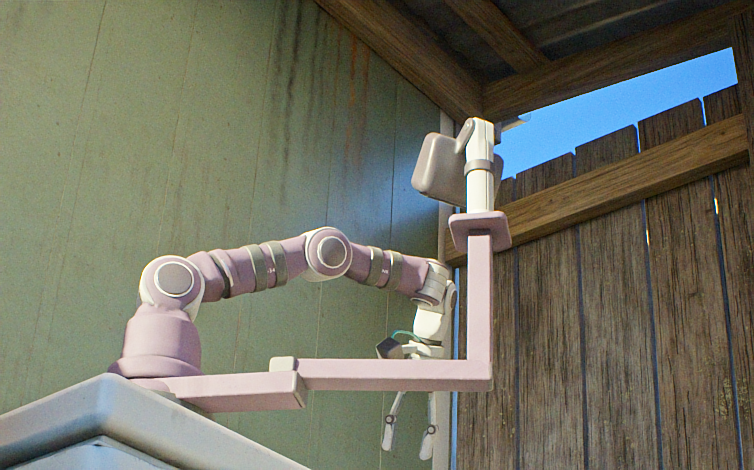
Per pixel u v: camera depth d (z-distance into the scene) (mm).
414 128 2574
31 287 1669
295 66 2293
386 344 1430
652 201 2245
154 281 1275
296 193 2192
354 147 2376
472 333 1179
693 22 2394
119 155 1867
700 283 2102
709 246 2117
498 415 2313
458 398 2401
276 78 2236
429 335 1478
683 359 2069
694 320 2083
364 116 2434
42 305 1674
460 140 1304
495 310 2421
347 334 2201
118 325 1778
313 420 2064
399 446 2237
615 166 2288
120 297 1795
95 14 1903
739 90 2126
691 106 2262
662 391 2076
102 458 886
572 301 2291
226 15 2168
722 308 2051
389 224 2401
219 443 972
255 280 1332
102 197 1817
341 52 2428
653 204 2241
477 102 2733
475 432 2337
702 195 2168
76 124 1812
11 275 1646
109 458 888
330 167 2293
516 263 2443
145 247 1861
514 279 2419
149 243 1870
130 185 1869
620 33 2566
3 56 1730
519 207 2426
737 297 2037
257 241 2070
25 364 1628
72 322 1711
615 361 2169
